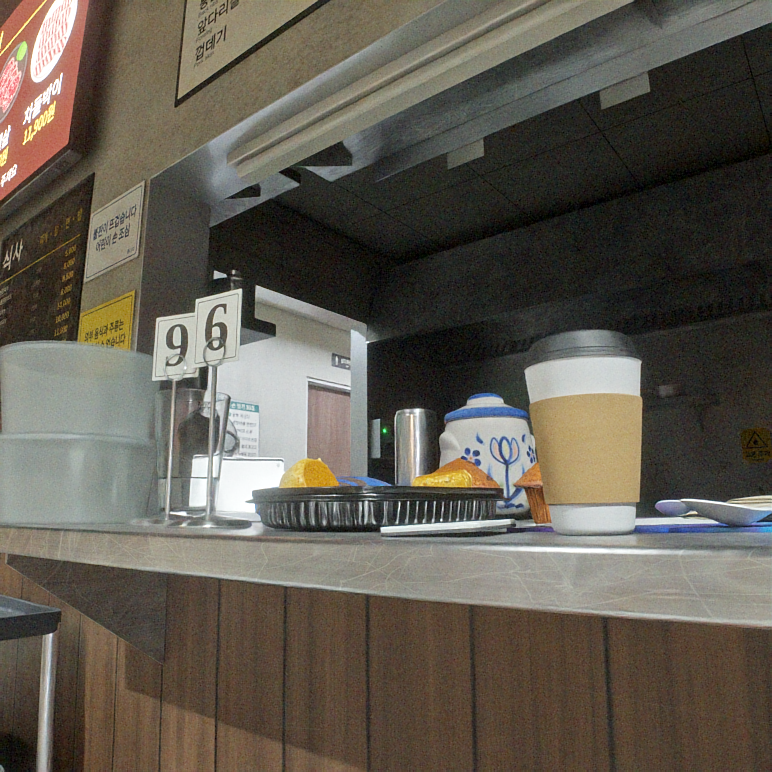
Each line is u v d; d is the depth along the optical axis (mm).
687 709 420
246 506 864
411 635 571
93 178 1170
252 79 880
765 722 390
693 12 886
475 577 277
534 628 499
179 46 1041
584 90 1016
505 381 4051
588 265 2855
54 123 1195
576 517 317
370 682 592
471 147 1150
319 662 635
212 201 1104
